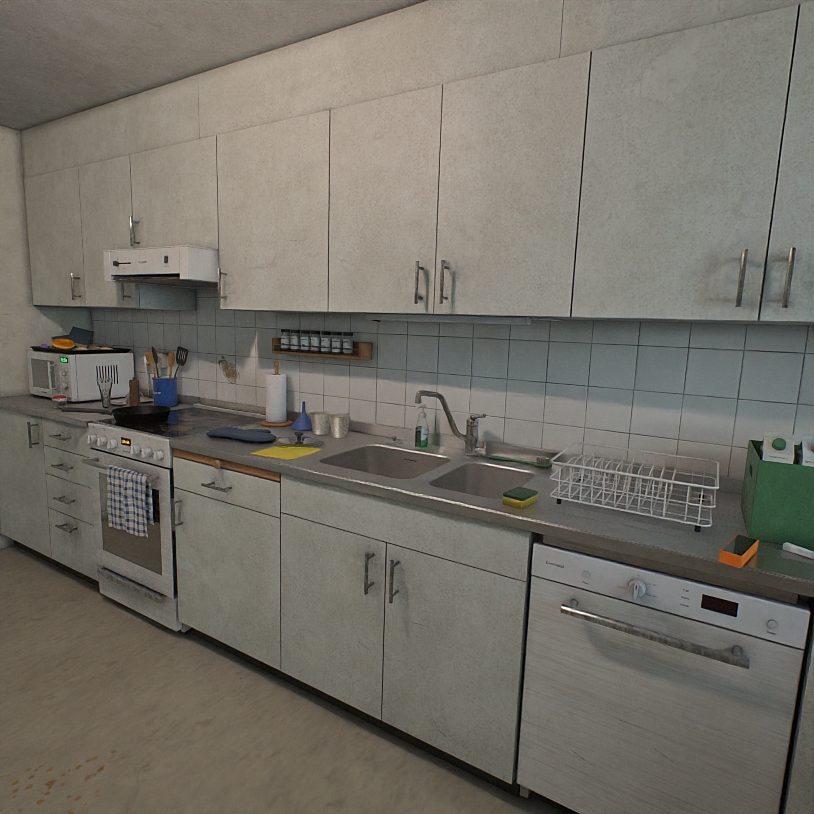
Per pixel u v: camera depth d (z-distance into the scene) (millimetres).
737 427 1617
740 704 1171
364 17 1733
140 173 2420
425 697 1607
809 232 1207
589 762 1368
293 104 1940
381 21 1718
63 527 2579
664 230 1357
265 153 2020
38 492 2750
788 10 1182
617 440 1802
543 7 1458
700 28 1270
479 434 2066
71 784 1553
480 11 1549
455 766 1664
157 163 2351
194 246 2117
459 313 1678
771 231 1243
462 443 2103
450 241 1667
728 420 1627
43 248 2929
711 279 1316
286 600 1876
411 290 1759
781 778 1146
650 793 1296
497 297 1608
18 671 2033
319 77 1867
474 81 1569
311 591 1807
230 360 2751
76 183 2693
